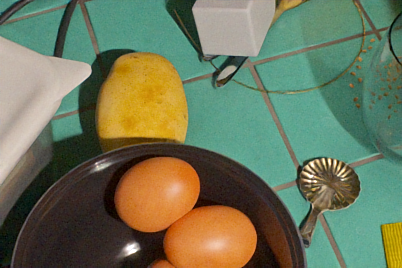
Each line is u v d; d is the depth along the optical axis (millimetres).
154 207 444
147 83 536
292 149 566
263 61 612
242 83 595
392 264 510
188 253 440
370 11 639
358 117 580
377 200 541
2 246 524
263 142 569
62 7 647
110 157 473
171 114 530
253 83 598
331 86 596
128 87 534
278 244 452
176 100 538
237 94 593
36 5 647
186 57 613
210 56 601
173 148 476
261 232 467
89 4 646
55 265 467
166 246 449
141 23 634
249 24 566
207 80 600
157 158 457
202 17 574
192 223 445
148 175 446
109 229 501
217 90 595
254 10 569
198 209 456
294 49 617
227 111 584
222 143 569
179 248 442
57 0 650
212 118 581
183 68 607
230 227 445
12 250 523
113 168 476
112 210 495
